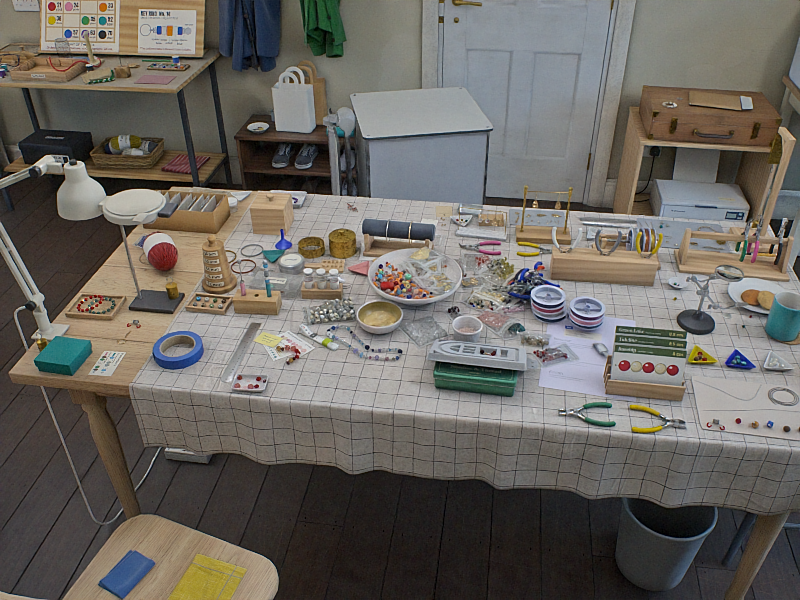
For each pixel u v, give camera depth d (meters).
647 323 1.775
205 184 3.666
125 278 1.953
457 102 2.670
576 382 1.601
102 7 3.511
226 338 1.736
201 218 2.118
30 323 3.031
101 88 3.206
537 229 2.115
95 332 1.760
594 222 2.162
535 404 1.547
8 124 4.085
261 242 2.099
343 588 2.022
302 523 2.203
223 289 1.881
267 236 2.127
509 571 2.064
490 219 2.156
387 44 3.521
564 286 1.908
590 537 2.163
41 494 2.292
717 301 1.849
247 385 1.597
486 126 2.477
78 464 2.396
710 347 1.698
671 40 3.317
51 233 3.646
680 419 1.495
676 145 3.145
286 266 1.938
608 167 3.721
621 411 1.527
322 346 1.710
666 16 3.260
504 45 3.445
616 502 2.260
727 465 1.481
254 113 3.833
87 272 3.349
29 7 3.655
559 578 2.043
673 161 3.651
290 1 3.466
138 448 2.455
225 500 2.275
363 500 2.273
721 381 1.597
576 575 2.050
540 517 2.233
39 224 3.722
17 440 2.483
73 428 2.531
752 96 3.250
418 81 3.606
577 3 3.299
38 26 3.718
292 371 1.638
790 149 1.863
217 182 4.090
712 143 3.138
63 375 1.631
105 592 1.511
